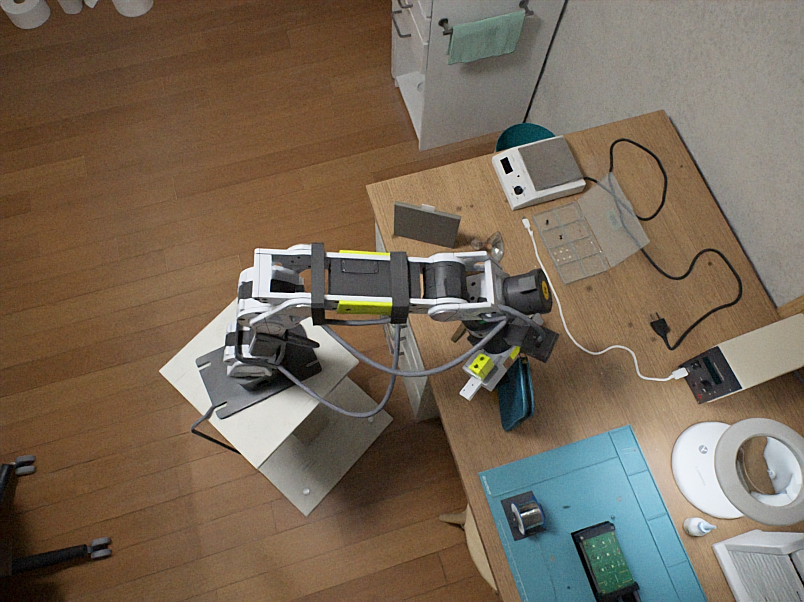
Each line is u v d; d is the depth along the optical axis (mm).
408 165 2167
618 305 1198
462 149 2194
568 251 1238
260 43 2352
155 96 2255
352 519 1742
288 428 1106
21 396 1852
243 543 1714
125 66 2302
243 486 1769
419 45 1735
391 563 1702
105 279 1992
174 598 1662
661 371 1152
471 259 790
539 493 1067
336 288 737
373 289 746
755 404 1132
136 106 2238
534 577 1019
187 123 2215
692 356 1163
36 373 1878
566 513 1056
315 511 1748
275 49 2343
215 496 1758
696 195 1290
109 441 1808
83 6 2403
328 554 1708
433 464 1800
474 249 1210
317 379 1140
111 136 2189
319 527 1733
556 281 1214
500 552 1034
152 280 1994
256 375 1055
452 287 747
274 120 2226
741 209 1276
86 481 1767
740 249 1246
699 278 1222
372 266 757
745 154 1222
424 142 2144
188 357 1151
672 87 1384
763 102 1143
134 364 1893
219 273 2006
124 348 1910
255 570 1690
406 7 1687
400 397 1869
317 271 731
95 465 1783
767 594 946
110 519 1731
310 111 2243
